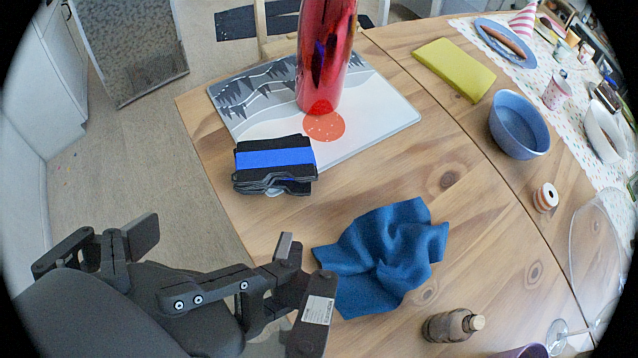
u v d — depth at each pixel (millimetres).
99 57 1032
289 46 977
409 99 488
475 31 662
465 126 474
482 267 356
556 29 905
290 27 1764
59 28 924
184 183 1197
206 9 1870
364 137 434
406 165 423
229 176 392
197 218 1131
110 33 980
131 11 970
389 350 301
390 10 2026
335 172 407
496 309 327
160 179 1195
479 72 543
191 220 1124
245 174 332
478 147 458
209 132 423
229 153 409
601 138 449
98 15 860
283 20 1804
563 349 285
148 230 167
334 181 401
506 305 329
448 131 463
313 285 119
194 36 1690
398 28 602
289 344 83
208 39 1674
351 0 281
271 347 90
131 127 1314
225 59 1580
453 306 329
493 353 296
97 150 1234
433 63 531
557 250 372
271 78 478
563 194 430
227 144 415
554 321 312
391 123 452
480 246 371
